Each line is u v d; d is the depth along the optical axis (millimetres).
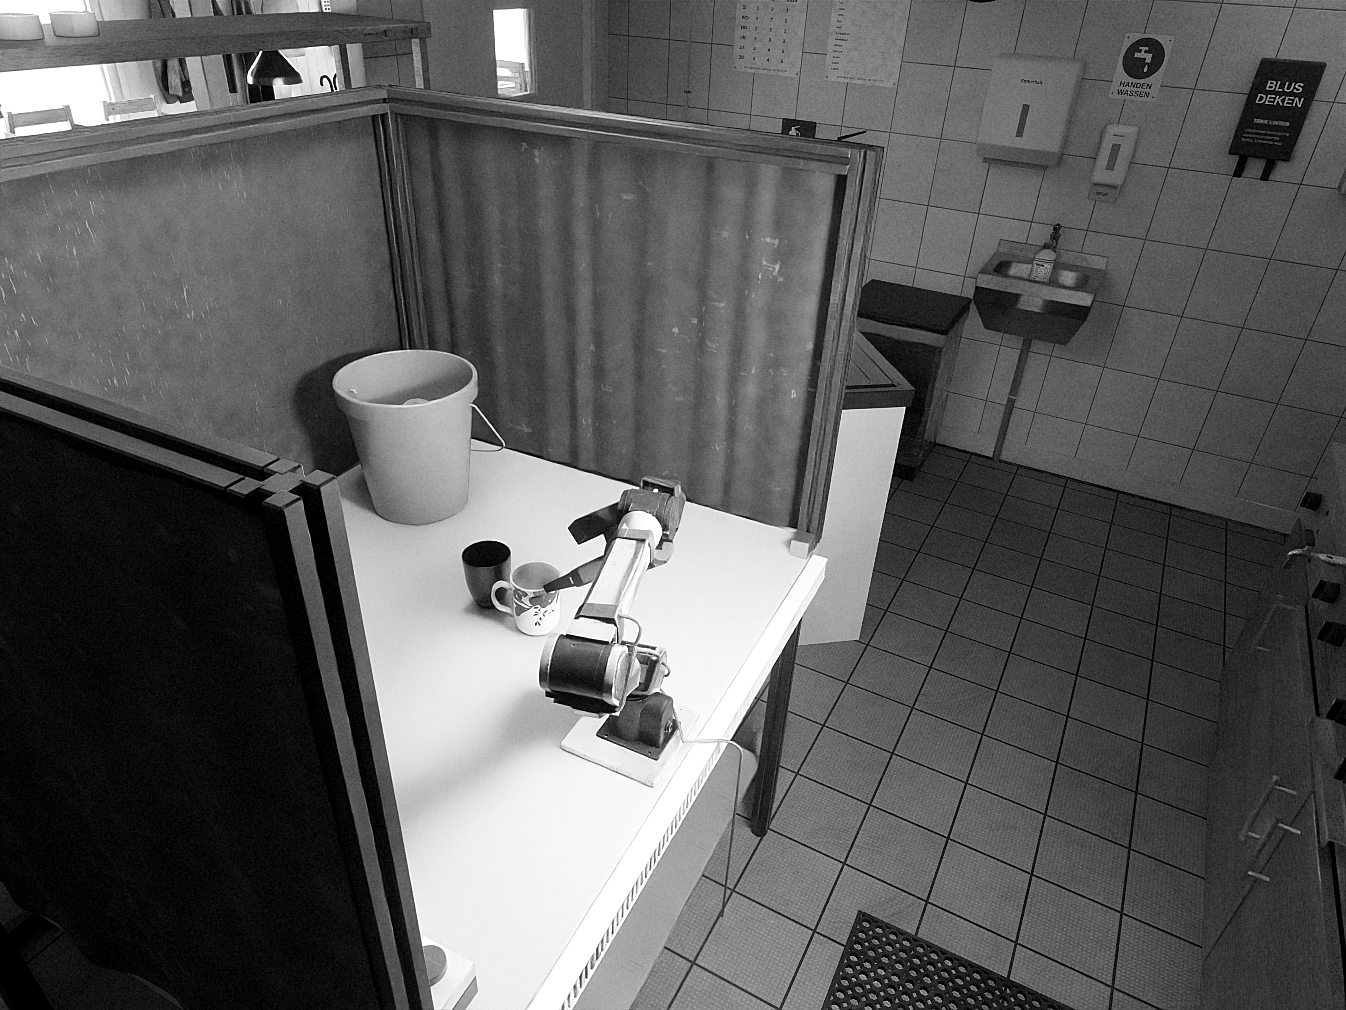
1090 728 2541
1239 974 1564
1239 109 2946
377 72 2845
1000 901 2062
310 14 2647
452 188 1763
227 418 1608
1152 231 3225
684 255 1611
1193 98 2992
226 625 517
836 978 1880
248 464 489
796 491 1744
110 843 780
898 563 3193
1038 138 3148
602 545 1710
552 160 1638
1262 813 1718
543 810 1184
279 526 458
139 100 5610
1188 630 2936
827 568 2647
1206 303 3246
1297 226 3014
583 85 3866
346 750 554
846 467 2463
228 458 494
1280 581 2210
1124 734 2527
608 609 977
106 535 524
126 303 1370
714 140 1437
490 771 1236
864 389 2358
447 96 1618
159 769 661
